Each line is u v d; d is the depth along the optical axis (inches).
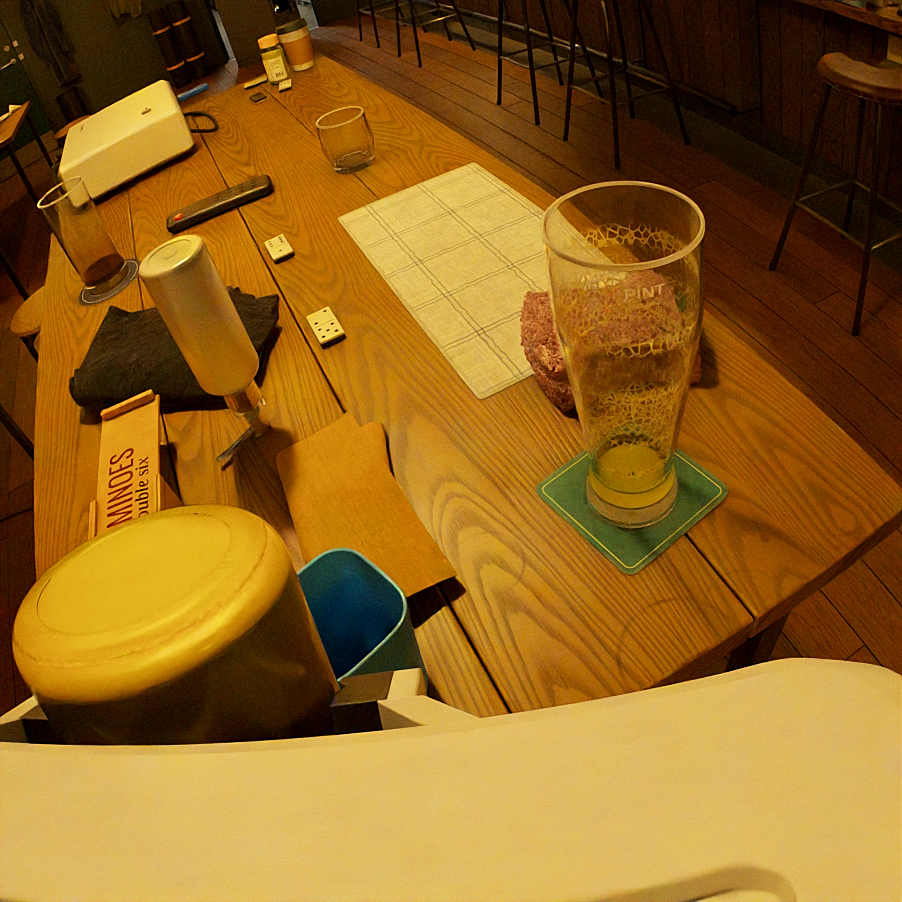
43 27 163.95
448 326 23.67
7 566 76.76
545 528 17.83
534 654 15.71
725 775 2.10
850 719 2.20
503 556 17.57
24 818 2.23
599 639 15.59
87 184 38.62
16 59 170.68
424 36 174.42
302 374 23.78
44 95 184.56
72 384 24.44
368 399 22.25
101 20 176.39
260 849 2.07
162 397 23.86
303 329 25.46
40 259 135.26
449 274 25.62
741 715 2.50
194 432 23.14
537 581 16.91
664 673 14.71
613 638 15.53
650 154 105.01
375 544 17.79
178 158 41.22
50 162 156.17
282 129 40.05
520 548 17.61
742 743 2.28
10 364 108.29
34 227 151.33
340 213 30.67
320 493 18.89
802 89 85.33
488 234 26.86
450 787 2.39
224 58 206.46
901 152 74.21
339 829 2.18
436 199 29.55
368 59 168.96
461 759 2.60
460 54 156.26
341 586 14.55
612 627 15.71
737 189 94.28
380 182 31.87
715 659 15.57
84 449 24.05
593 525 17.50
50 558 20.91
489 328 23.16
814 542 15.76
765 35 85.05
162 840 2.13
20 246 145.66
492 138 118.71
